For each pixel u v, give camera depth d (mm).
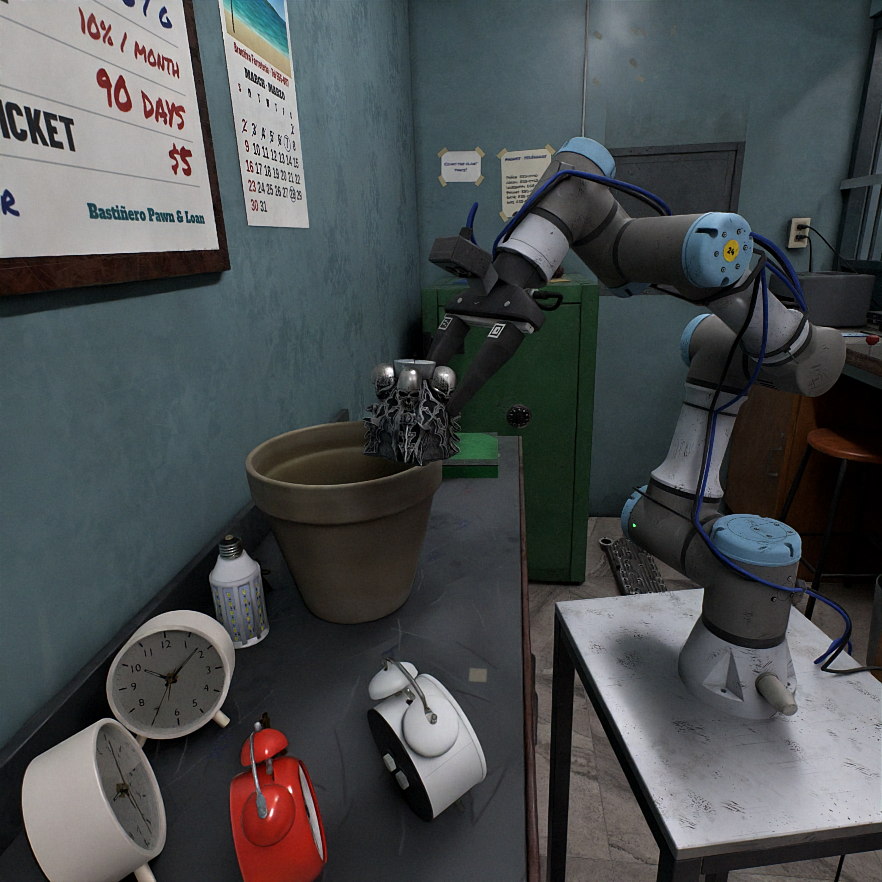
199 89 768
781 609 638
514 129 2449
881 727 642
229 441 887
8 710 499
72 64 547
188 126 742
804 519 2279
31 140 501
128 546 654
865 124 2269
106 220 593
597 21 2295
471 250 521
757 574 624
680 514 708
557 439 2170
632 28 2289
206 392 819
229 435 886
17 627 508
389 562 706
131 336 658
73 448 572
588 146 562
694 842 528
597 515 2966
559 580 2373
